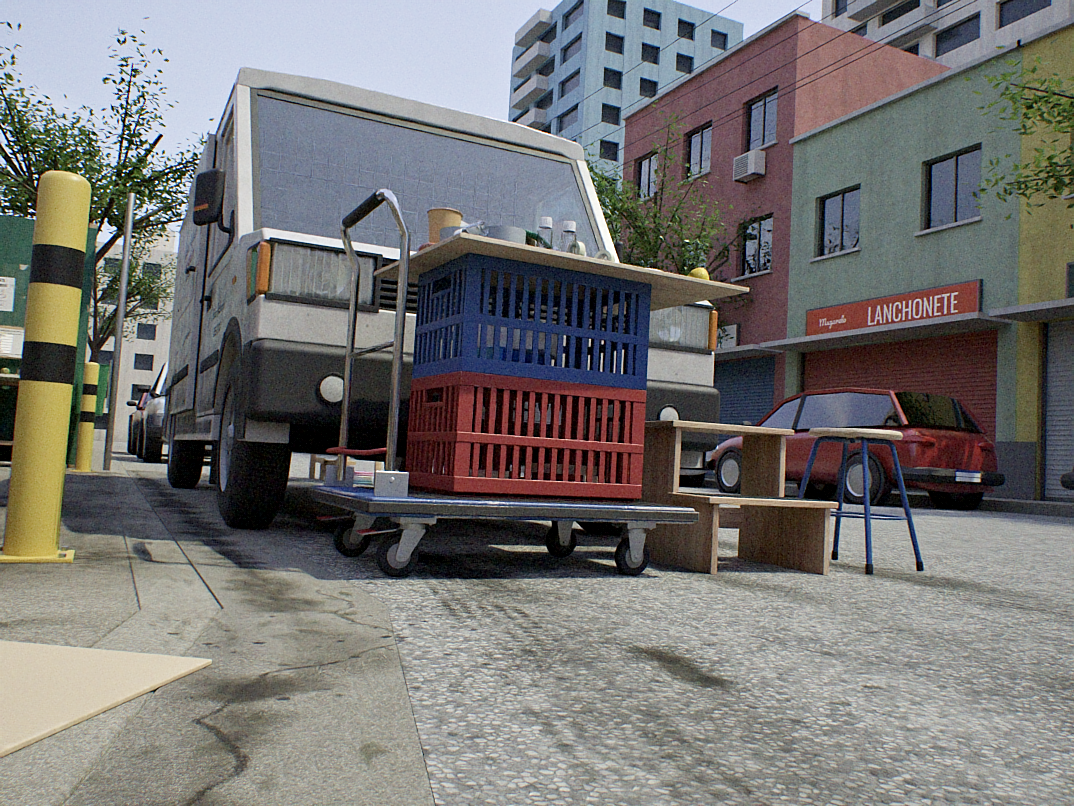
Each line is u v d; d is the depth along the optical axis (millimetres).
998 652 1569
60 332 2063
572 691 1132
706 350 3341
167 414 5967
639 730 980
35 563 1984
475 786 784
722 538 3930
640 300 2479
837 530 3174
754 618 1789
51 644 1226
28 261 8013
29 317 2055
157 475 7453
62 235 2070
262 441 2684
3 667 1065
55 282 2058
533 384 2311
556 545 2732
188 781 758
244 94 3712
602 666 1283
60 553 2025
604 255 2432
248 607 1592
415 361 2534
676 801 776
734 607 1921
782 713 1084
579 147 4446
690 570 2589
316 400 2659
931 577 2777
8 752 795
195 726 906
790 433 2895
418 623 1532
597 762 866
